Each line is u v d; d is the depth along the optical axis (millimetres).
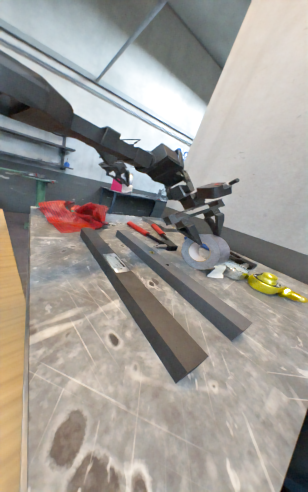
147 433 111
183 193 333
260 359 189
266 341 218
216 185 267
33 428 102
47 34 1826
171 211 931
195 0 2049
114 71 2277
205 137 751
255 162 583
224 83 678
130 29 2122
